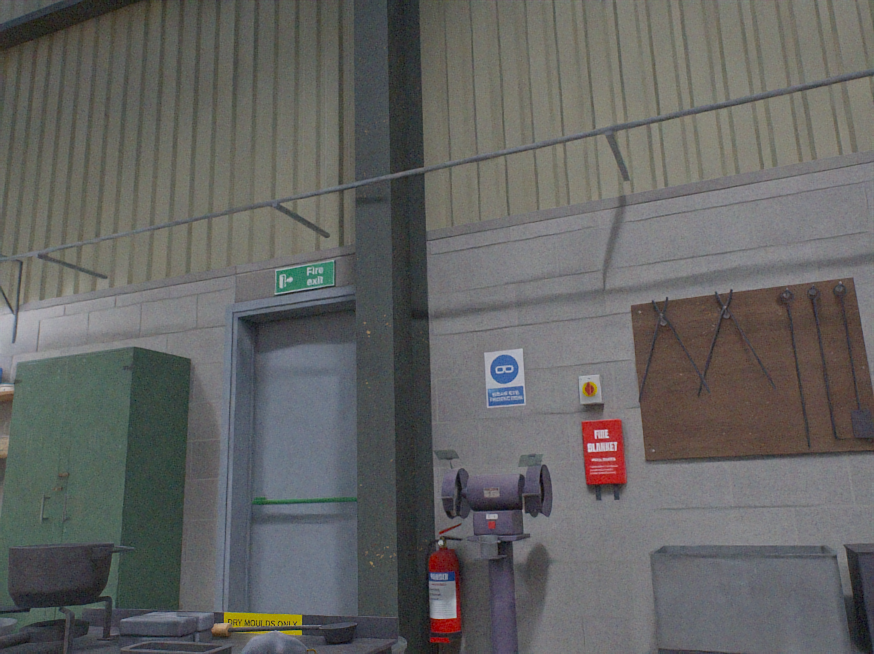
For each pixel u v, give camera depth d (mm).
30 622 3874
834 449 2971
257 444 4295
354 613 3844
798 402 3056
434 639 3292
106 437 3928
